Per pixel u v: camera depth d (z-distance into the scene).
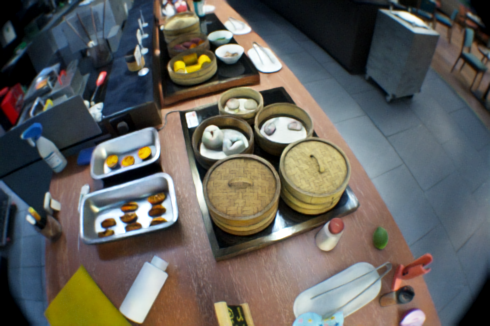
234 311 0.420
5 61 2.053
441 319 0.922
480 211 1.346
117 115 0.819
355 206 0.623
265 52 1.168
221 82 0.988
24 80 2.659
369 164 1.767
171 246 0.630
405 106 2.170
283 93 0.923
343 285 0.497
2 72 2.000
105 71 1.157
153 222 0.655
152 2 1.746
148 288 0.500
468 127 1.960
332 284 0.534
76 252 0.606
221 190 0.567
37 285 1.190
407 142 1.877
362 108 2.157
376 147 1.864
